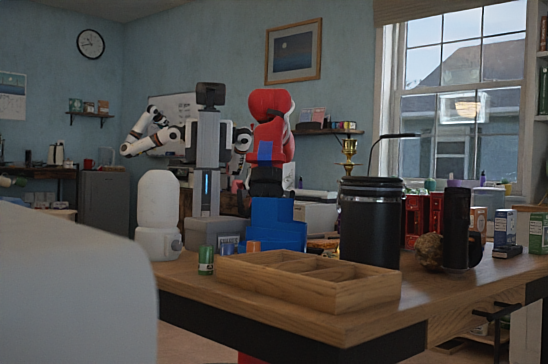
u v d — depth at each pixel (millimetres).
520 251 1254
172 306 928
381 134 3470
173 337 2873
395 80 3527
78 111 5346
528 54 2826
